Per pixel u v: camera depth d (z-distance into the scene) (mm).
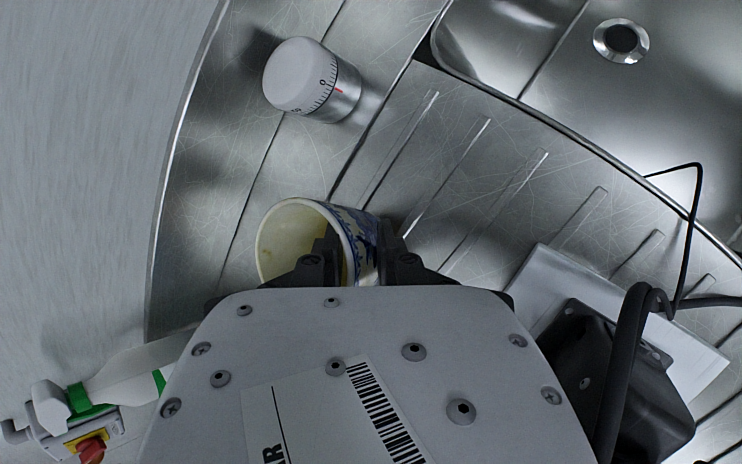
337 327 71
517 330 73
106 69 141
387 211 227
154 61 163
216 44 175
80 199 182
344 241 142
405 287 93
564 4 290
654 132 319
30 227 155
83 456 241
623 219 144
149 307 299
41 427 205
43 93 116
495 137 178
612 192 146
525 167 169
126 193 215
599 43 332
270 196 294
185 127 204
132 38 140
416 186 212
